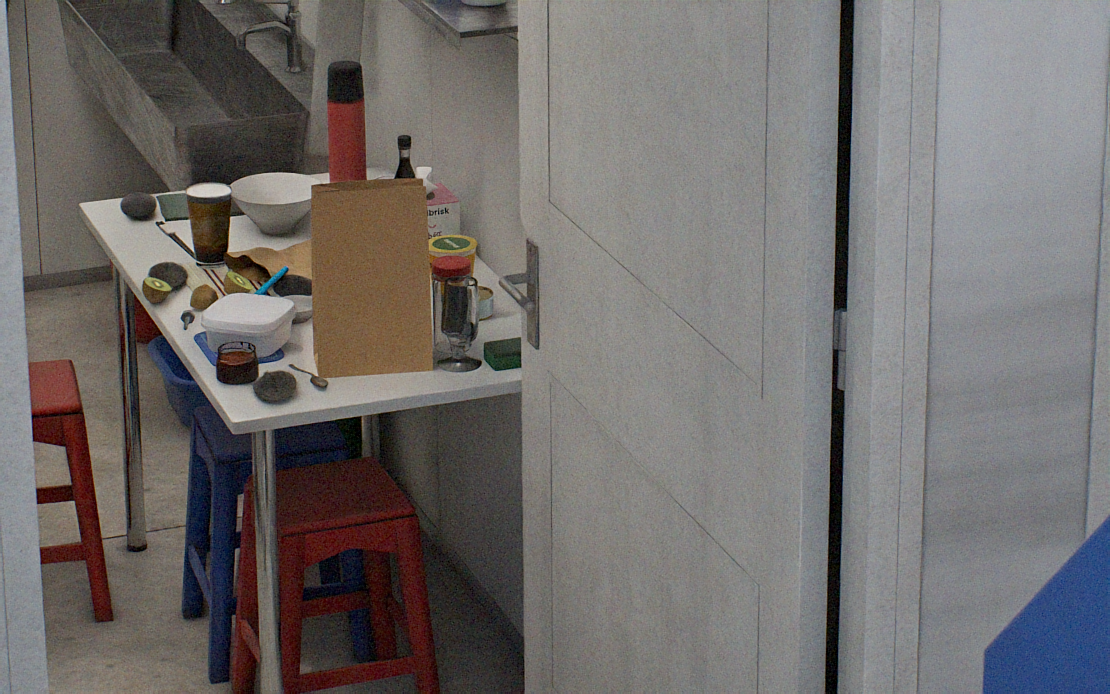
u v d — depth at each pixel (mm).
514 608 6222
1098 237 4226
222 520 6026
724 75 4397
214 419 6155
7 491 3767
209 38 7555
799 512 4326
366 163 6837
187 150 6741
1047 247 4202
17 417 3744
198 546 6298
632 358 4867
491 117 6005
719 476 4586
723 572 4615
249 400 5492
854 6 4110
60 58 7940
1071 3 4105
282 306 5712
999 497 4292
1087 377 4286
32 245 8057
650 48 4647
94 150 8042
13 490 3769
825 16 4112
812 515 4331
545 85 5089
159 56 7853
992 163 4133
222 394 5517
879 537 4232
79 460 6254
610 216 4886
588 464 5113
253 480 5528
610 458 5012
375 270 5554
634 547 4956
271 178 6370
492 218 6070
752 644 4542
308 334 5782
